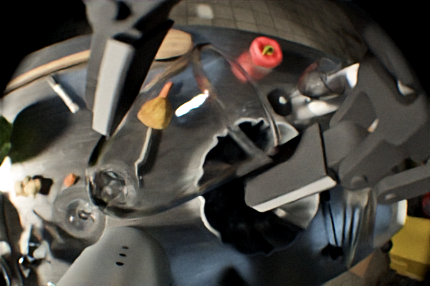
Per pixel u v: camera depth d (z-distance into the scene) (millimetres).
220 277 453
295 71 497
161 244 412
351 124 53
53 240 338
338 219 561
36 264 266
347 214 575
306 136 66
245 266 471
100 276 172
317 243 537
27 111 302
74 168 353
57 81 314
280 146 77
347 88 361
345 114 53
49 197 335
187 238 428
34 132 314
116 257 231
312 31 1541
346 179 50
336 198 553
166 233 415
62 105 334
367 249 636
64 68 324
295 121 497
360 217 574
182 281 428
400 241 1728
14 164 299
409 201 2302
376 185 54
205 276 443
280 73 482
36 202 324
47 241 308
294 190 63
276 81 478
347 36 1746
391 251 1775
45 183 331
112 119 51
